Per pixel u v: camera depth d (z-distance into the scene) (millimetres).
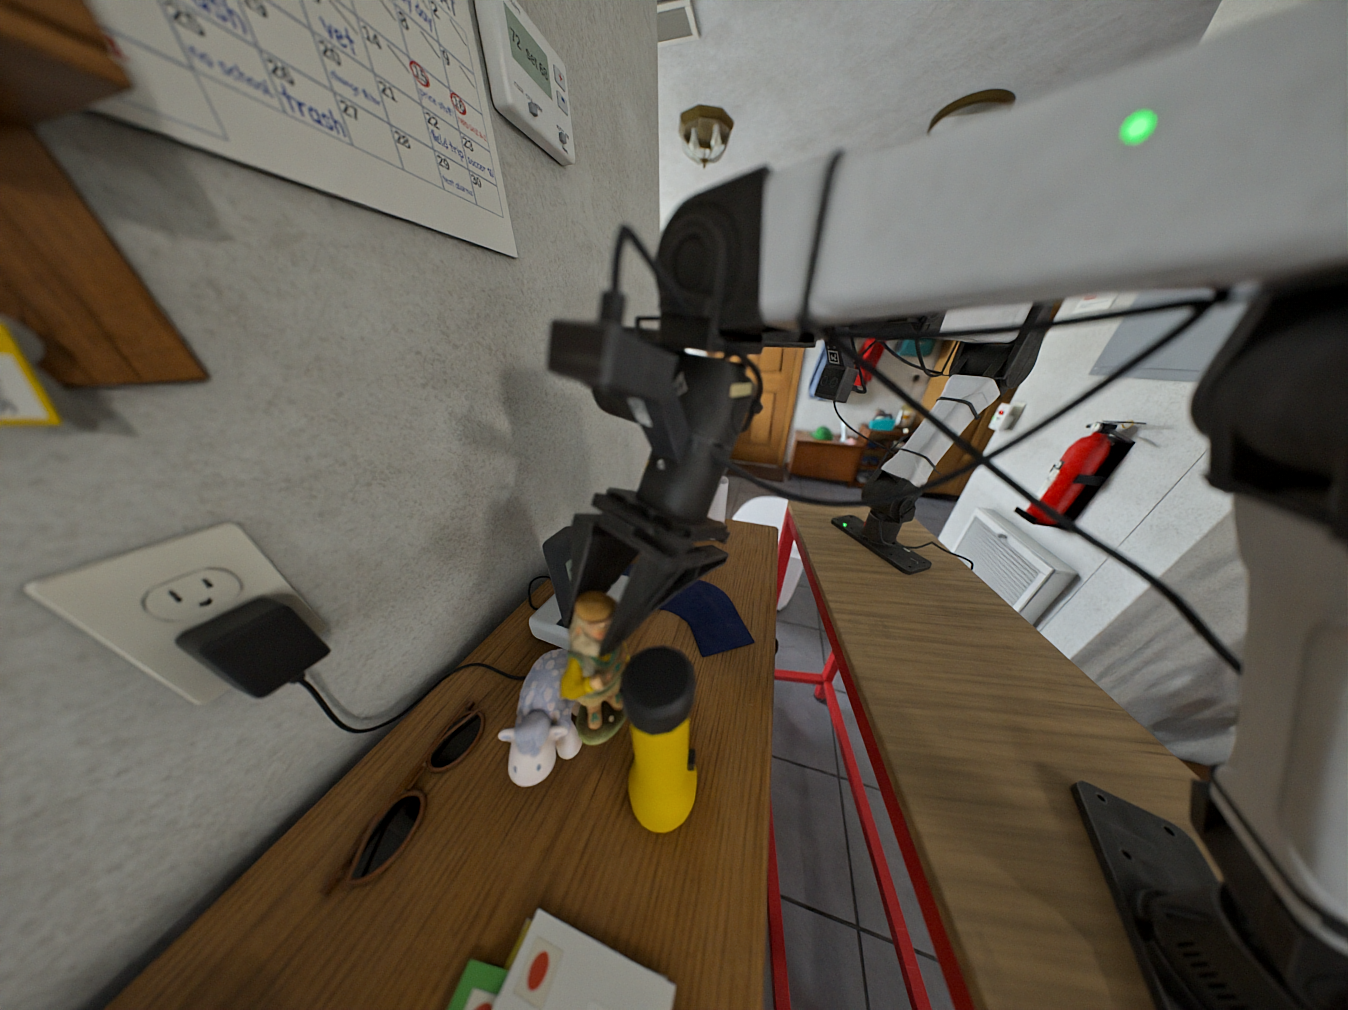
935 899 215
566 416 522
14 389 120
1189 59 72
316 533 241
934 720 315
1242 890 147
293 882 212
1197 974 166
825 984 626
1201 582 698
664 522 185
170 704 186
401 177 250
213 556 191
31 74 98
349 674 276
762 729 315
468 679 351
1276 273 83
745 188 125
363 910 203
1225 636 739
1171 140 77
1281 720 117
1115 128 80
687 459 191
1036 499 159
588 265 511
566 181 433
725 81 1224
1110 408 883
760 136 1522
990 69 1111
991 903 206
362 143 224
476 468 371
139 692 175
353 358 246
